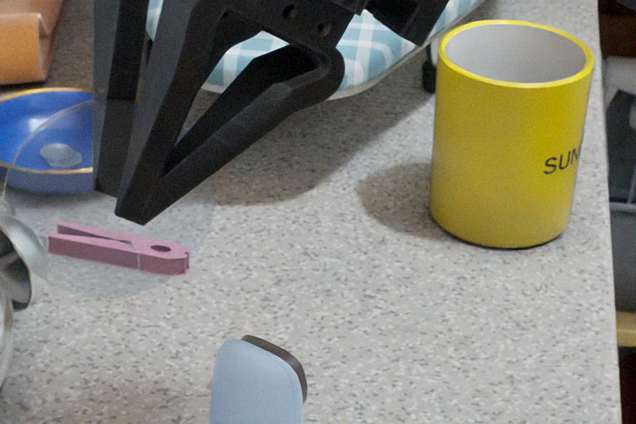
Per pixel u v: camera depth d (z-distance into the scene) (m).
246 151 1.016
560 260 0.929
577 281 0.912
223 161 0.516
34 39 1.056
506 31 0.953
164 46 0.493
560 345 0.861
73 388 0.813
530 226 0.928
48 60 1.098
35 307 0.869
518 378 0.836
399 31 0.463
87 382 0.818
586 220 0.966
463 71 0.896
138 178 0.514
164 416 0.798
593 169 1.016
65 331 0.853
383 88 1.094
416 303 0.887
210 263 0.911
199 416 0.800
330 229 0.946
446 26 0.995
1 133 1.003
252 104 0.507
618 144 1.721
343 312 0.878
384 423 0.801
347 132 1.042
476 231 0.931
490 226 0.927
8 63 1.054
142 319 0.864
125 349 0.842
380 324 0.870
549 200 0.925
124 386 0.816
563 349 0.858
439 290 0.899
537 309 0.888
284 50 0.517
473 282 0.907
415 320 0.874
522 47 0.956
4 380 0.789
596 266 0.925
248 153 1.014
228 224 0.945
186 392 0.815
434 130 0.936
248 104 0.507
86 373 0.824
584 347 0.861
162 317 0.867
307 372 0.832
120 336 0.851
